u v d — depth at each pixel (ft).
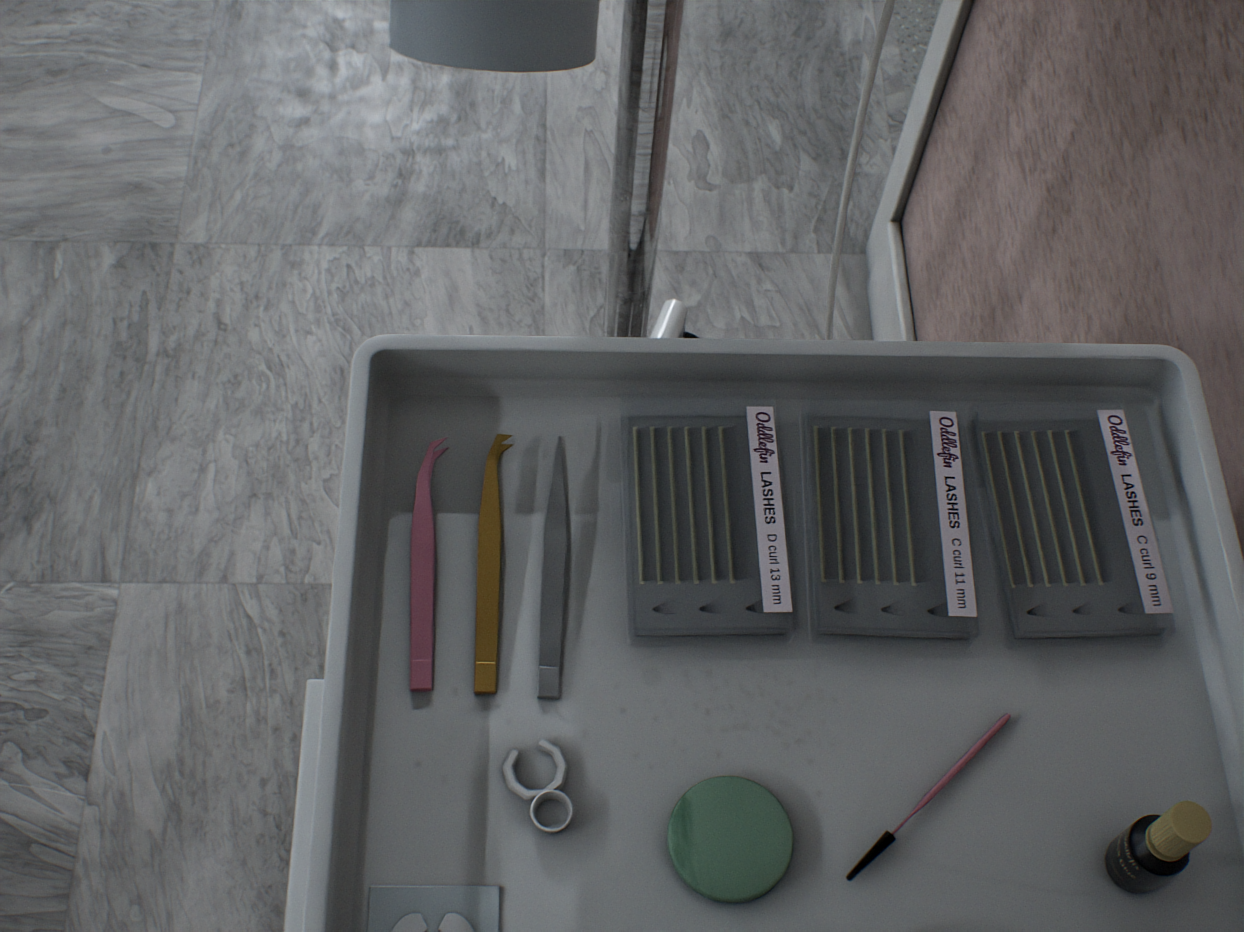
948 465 2.182
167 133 5.838
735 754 2.020
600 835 1.958
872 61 3.121
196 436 5.184
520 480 2.211
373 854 1.934
